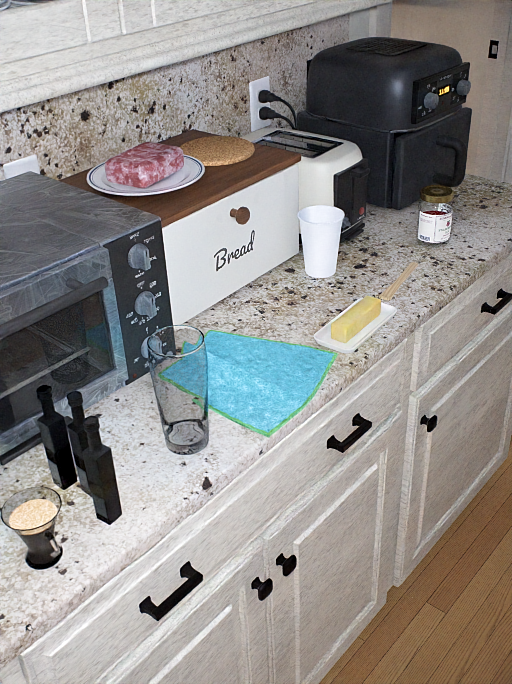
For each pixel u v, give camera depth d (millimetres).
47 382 1179
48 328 1254
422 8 3252
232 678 1301
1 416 1111
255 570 1232
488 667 1785
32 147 1363
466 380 1714
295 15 1307
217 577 1167
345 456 1388
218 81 1666
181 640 1126
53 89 980
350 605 1620
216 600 1167
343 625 1628
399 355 1398
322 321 1359
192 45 1144
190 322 1374
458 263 1526
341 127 1727
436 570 2030
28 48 930
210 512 1080
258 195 1401
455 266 1516
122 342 1115
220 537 1114
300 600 1412
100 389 1113
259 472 1148
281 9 1285
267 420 1122
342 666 1802
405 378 1496
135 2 1028
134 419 1143
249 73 1733
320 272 1489
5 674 885
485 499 2242
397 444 1521
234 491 1112
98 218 1112
